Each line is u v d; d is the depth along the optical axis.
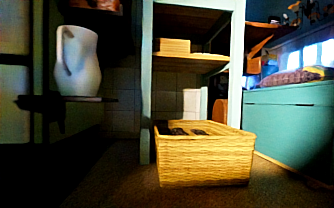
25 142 0.424
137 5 1.118
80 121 0.679
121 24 0.574
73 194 0.453
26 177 0.538
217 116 1.137
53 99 0.346
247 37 1.153
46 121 0.438
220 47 1.283
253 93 0.834
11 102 0.413
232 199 0.450
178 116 1.187
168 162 0.477
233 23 0.723
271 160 0.702
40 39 0.433
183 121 0.908
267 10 3.606
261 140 0.767
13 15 0.398
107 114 1.121
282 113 0.649
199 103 1.203
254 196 0.468
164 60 0.787
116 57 0.879
